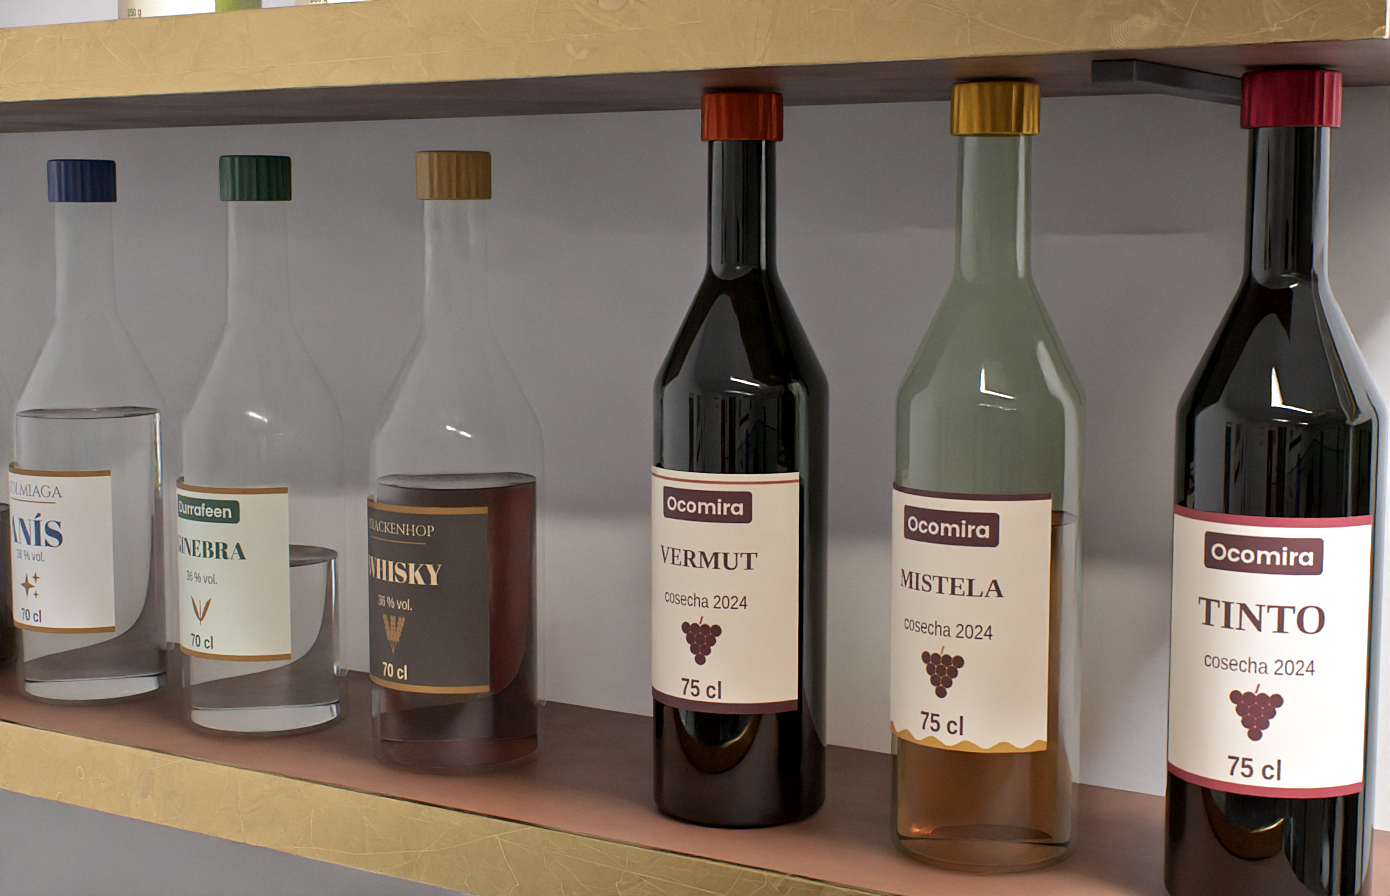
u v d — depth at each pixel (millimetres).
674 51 760
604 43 776
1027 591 789
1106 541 924
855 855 829
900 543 812
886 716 993
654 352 1047
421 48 824
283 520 1002
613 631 1076
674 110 1028
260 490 997
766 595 852
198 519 1006
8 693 1113
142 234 1239
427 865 859
